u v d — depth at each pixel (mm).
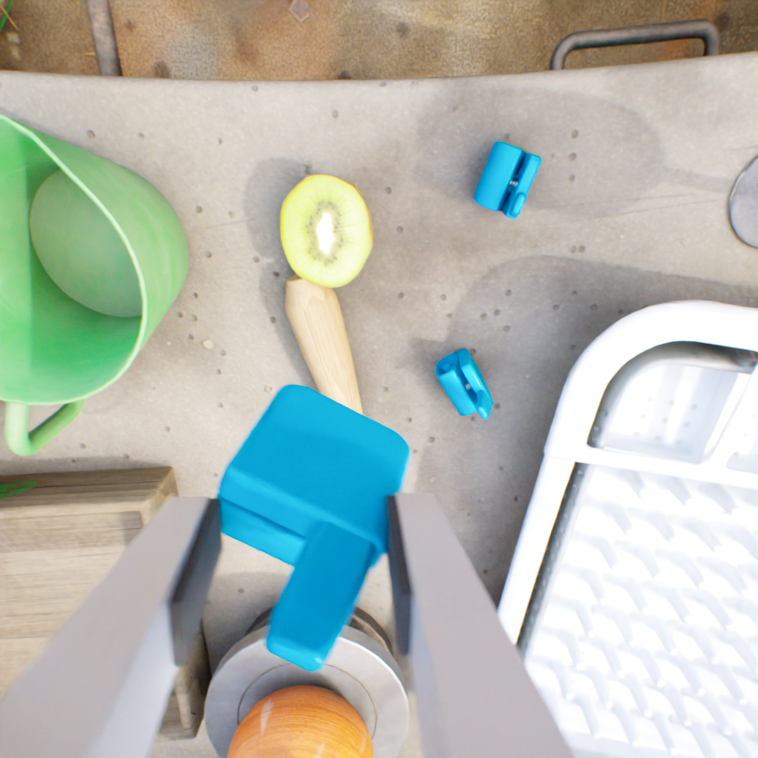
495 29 1135
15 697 79
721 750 544
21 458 498
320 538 118
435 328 455
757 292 445
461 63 1153
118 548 517
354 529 122
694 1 1124
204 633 557
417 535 114
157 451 495
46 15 1146
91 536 513
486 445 489
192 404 480
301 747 442
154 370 470
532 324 454
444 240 433
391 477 139
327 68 1158
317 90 403
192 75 1167
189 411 482
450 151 413
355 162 416
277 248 437
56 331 415
